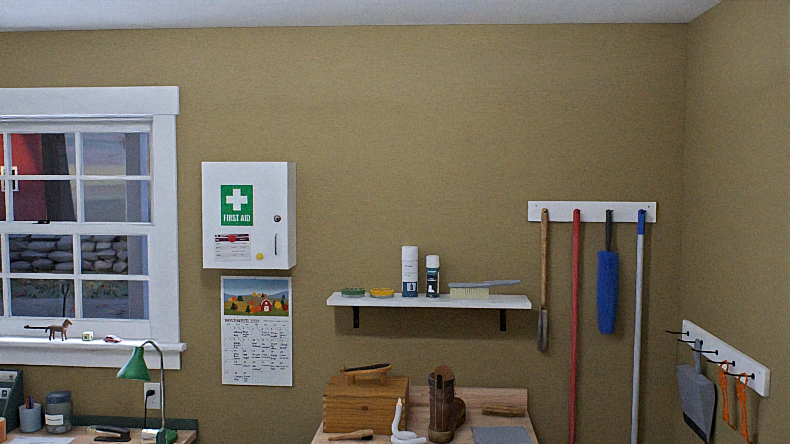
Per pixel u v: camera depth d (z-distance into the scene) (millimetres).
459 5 2428
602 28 2688
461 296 2679
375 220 2807
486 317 2802
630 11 2492
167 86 2808
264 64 2795
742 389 2005
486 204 2769
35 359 2941
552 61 2711
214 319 2886
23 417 2841
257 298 2859
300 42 2778
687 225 2655
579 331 2778
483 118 2746
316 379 2872
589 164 2729
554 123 2727
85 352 2922
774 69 1945
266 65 2794
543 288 2726
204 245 2708
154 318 2952
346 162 2799
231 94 2813
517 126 2739
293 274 2847
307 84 2788
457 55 2736
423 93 2756
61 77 2860
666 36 2672
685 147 2685
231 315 2872
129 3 2405
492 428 2547
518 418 2668
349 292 2687
